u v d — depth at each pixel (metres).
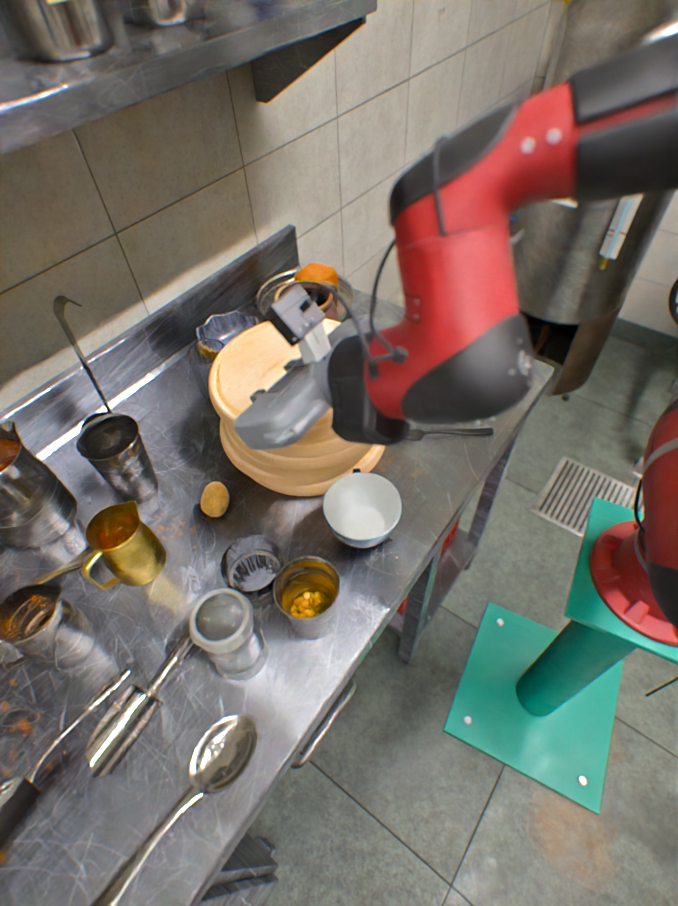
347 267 1.399
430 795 1.248
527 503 1.765
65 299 0.692
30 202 0.690
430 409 0.399
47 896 0.502
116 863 0.515
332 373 0.466
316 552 0.724
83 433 0.710
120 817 0.538
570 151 0.310
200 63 0.533
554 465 1.864
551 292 1.739
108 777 0.560
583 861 1.165
